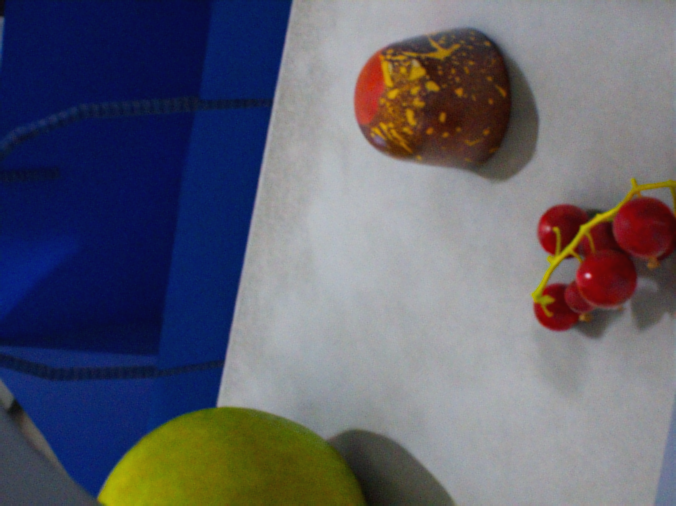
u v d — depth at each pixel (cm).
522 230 26.2
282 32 42.7
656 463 23.9
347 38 30.2
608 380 24.7
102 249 62.9
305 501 28.3
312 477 28.7
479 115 25.7
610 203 24.2
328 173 31.4
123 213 62.6
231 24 41.5
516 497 27.2
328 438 32.7
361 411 31.4
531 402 26.5
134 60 59.0
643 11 23.1
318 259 32.2
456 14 27.1
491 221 26.9
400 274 29.6
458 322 28.1
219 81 42.4
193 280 45.8
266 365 34.7
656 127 23.1
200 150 43.3
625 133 23.7
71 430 56.8
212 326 47.2
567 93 24.8
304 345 33.1
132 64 59.0
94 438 56.6
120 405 59.2
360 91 26.0
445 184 27.9
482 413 27.8
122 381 61.0
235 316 35.9
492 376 27.4
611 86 23.9
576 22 24.4
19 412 250.0
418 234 28.9
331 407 32.4
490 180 26.8
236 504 27.7
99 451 56.0
